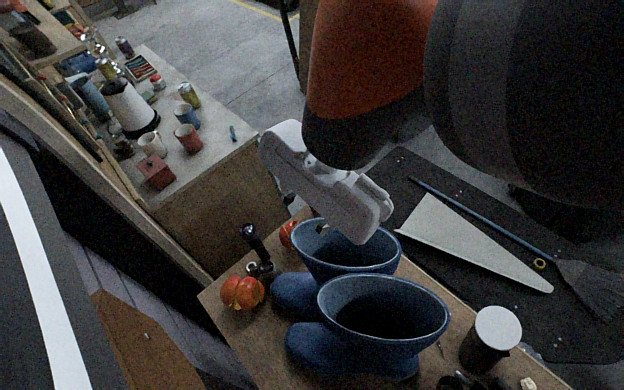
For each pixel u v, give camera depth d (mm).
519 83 125
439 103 171
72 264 126
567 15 108
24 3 1522
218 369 1018
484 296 1430
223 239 1649
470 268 1510
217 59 3624
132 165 1443
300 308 779
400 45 264
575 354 1251
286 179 477
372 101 301
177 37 4117
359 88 293
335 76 295
